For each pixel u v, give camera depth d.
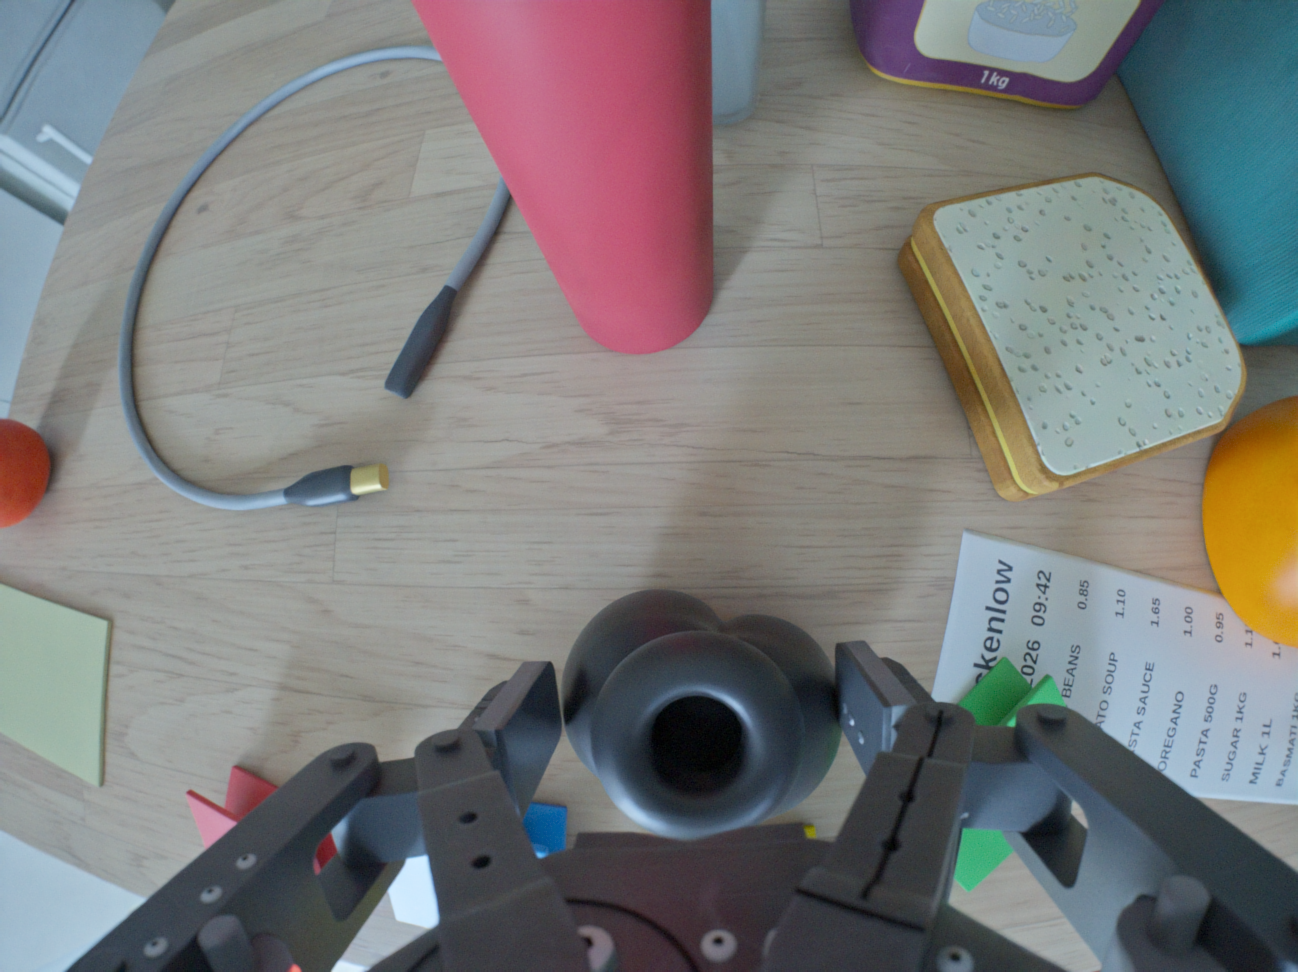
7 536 0.192
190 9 0.256
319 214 0.205
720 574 0.170
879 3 0.166
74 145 0.696
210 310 0.201
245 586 0.178
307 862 0.060
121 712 0.173
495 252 0.194
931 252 0.158
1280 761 0.142
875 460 0.173
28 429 0.180
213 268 0.206
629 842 0.063
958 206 0.156
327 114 0.217
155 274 0.209
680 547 0.172
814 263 0.186
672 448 0.177
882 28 0.175
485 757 0.082
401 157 0.207
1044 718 0.075
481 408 0.184
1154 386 0.142
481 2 0.058
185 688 0.173
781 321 0.183
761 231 0.189
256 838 0.058
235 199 0.212
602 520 0.175
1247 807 0.143
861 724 0.106
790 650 0.127
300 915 0.056
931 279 0.166
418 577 0.175
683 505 0.174
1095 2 0.138
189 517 0.185
